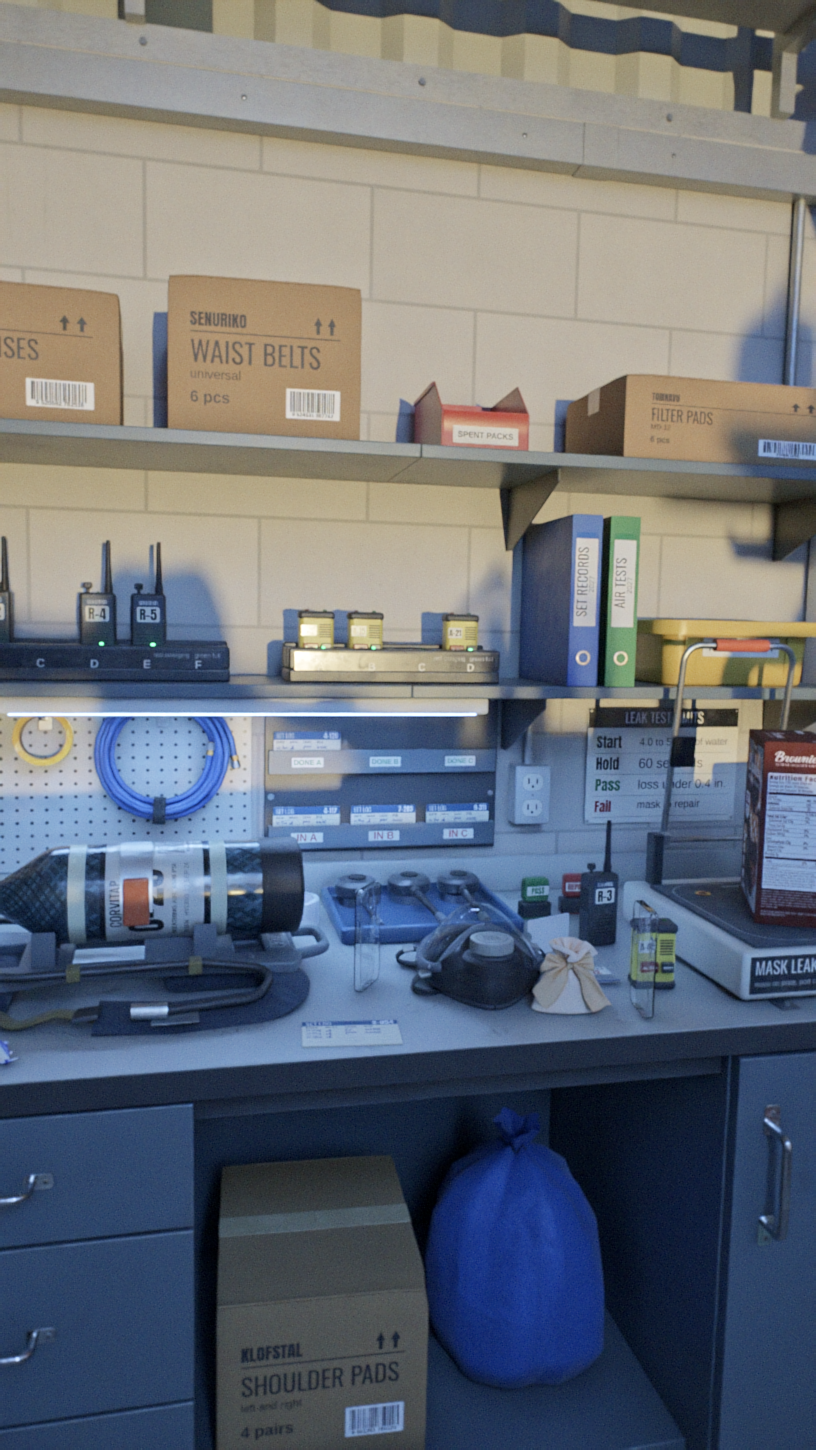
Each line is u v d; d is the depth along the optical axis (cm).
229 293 151.7
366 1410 141.3
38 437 146.6
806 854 148.0
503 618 194.4
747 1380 138.3
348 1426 141.0
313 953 146.6
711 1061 136.8
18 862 177.1
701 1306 142.5
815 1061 135.4
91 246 171.2
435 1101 196.3
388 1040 125.2
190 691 156.2
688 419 167.6
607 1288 174.6
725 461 170.1
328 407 155.9
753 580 205.5
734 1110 134.3
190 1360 120.5
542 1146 166.8
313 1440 140.4
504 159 182.4
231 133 174.3
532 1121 165.8
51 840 177.9
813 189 193.9
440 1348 164.4
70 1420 118.0
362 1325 139.9
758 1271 136.9
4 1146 112.9
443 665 171.0
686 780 206.3
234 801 184.5
